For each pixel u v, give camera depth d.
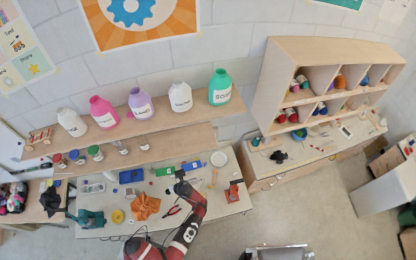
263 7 0.643
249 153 1.468
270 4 0.633
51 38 0.525
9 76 0.553
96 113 0.740
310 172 1.925
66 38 0.552
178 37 0.699
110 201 1.313
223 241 1.722
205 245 1.707
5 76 0.542
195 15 0.632
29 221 1.135
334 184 1.960
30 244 1.580
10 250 1.463
